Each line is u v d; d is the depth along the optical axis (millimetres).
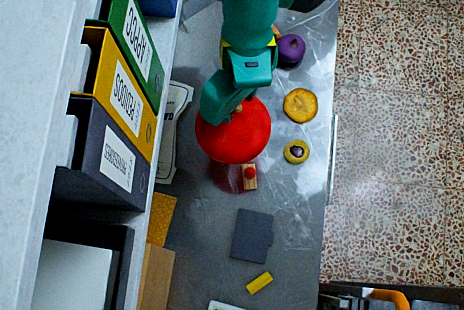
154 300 994
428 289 903
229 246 1204
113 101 560
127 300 755
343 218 2065
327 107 1277
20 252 359
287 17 1338
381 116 2161
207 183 1240
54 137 394
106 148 546
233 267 1192
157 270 981
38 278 750
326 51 1313
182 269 1194
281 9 1344
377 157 2120
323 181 1234
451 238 2034
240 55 830
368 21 2266
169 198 1229
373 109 2169
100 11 547
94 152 507
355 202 2079
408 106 2168
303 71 1301
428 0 2284
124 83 596
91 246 772
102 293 743
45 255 758
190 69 1310
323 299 1265
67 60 403
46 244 762
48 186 392
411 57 2220
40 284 748
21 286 358
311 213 1217
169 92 1275
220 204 1228
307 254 1195
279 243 1202
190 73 1308
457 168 2100
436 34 2244
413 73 2203
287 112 1267
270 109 1280
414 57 2220
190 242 1208
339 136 2145
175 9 854
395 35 2247
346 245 2039
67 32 399
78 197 678
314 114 1263
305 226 1210
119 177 611
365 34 2251
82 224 780
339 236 2049
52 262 755
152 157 806
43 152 377
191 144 1264
